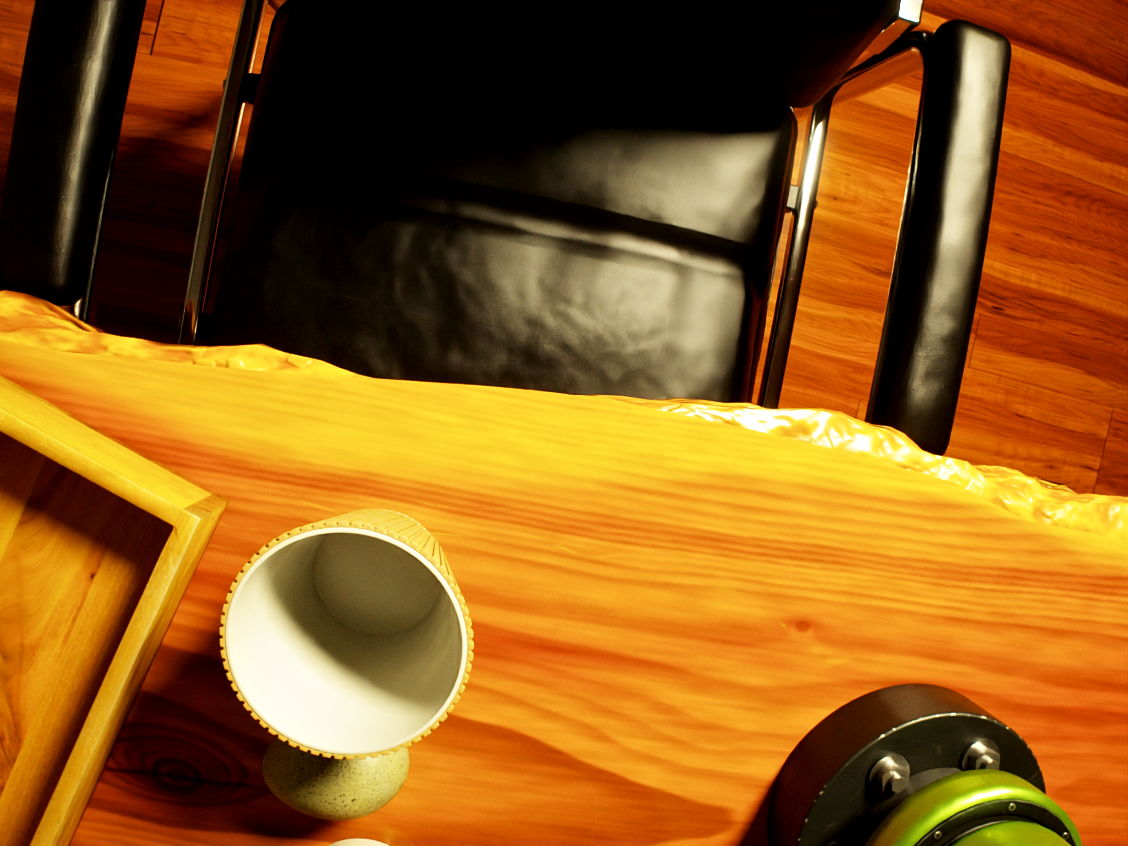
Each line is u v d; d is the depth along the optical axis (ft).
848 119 3.926
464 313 2.128
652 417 1.392
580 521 1.395
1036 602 1.528
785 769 1.477
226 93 2.399
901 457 1.465
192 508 1.173
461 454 1.359
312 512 1.339
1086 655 1.559
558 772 1.438
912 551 1.480
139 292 3.600
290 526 1.336
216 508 1.233
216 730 1.355
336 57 2.058
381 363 2.124
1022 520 1.504
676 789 1.471
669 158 2.170
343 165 2.093
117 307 3.594
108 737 1.229
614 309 2.171
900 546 1.475
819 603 1.466
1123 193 4.162
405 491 1.354
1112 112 4.106
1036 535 1.512
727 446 1.414
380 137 2.079
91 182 1.503
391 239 2.102
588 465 1.387
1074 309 4.190
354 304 2.107
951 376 1.720
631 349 2.189
